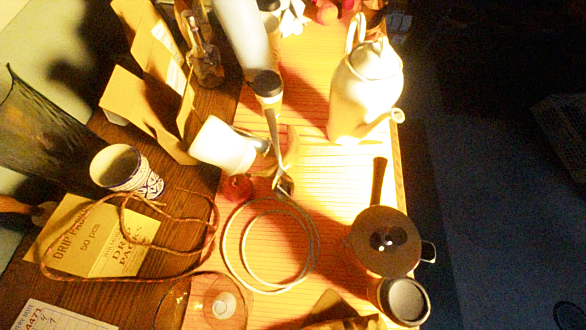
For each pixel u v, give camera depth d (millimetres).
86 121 553
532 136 1630
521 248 1315
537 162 1545
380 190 373
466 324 1159
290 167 481
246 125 550
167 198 477
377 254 279
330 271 423
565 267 1278
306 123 556
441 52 1964
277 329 385
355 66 359
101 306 396
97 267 327
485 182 1478
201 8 587
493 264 1277
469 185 1468
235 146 421
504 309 1189
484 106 1727
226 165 427
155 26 511
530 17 1883
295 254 433
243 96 586
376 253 279
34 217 399
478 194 1444
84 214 336
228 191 437
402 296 315
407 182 1464
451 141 1600
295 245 440
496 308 1190
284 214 464
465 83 1818
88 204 353
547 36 1802
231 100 584
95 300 400
